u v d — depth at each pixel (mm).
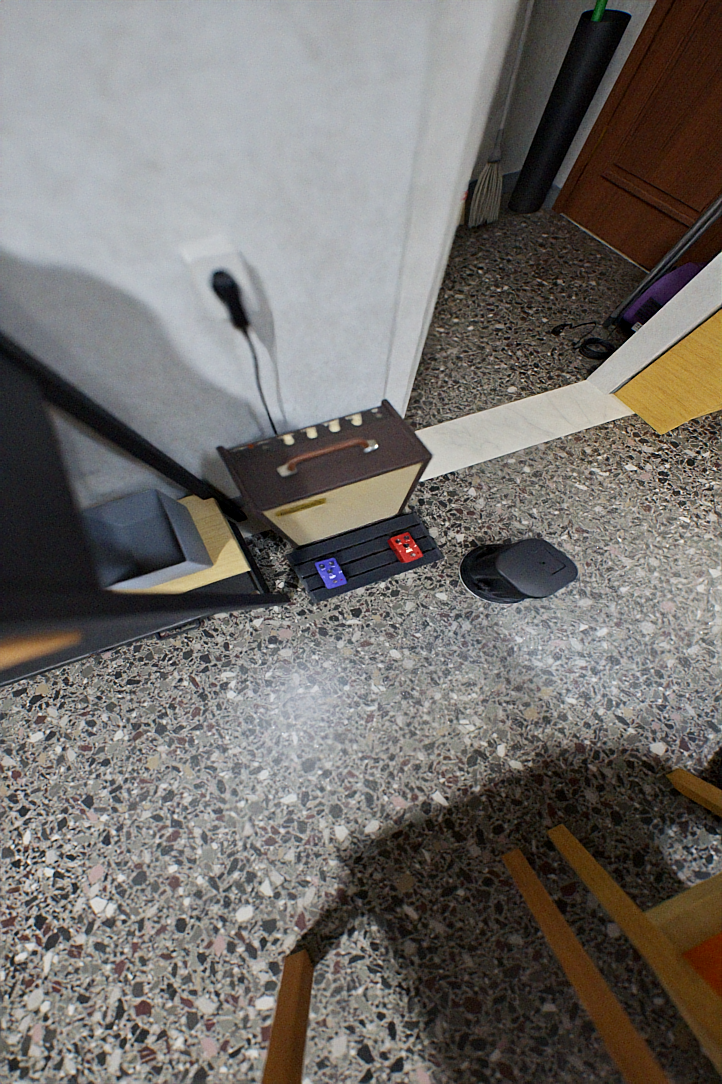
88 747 701
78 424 442
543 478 930
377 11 206
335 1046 542
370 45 218
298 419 605
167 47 194
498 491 917
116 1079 531
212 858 632
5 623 149
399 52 225
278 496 476
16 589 163
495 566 662
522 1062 533
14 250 256
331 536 839
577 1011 553
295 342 433
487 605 802
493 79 272
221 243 290
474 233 1360
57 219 247
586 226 1346
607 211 1263
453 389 1054
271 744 700
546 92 1188
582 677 741
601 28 948
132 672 755
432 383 1064
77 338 335
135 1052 542
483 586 738
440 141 275
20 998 566
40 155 216
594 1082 525
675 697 724
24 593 165
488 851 631
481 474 937
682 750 688
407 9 210
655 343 849
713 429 986
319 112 240
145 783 677
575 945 457
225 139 237
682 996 375
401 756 689
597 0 956
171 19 186
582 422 998
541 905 521
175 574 580
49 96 196
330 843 638
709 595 805
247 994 564
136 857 633
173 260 298
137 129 219
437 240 357
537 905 523
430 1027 548
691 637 770
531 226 1374
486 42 230
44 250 262
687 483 920
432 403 1034
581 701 723
